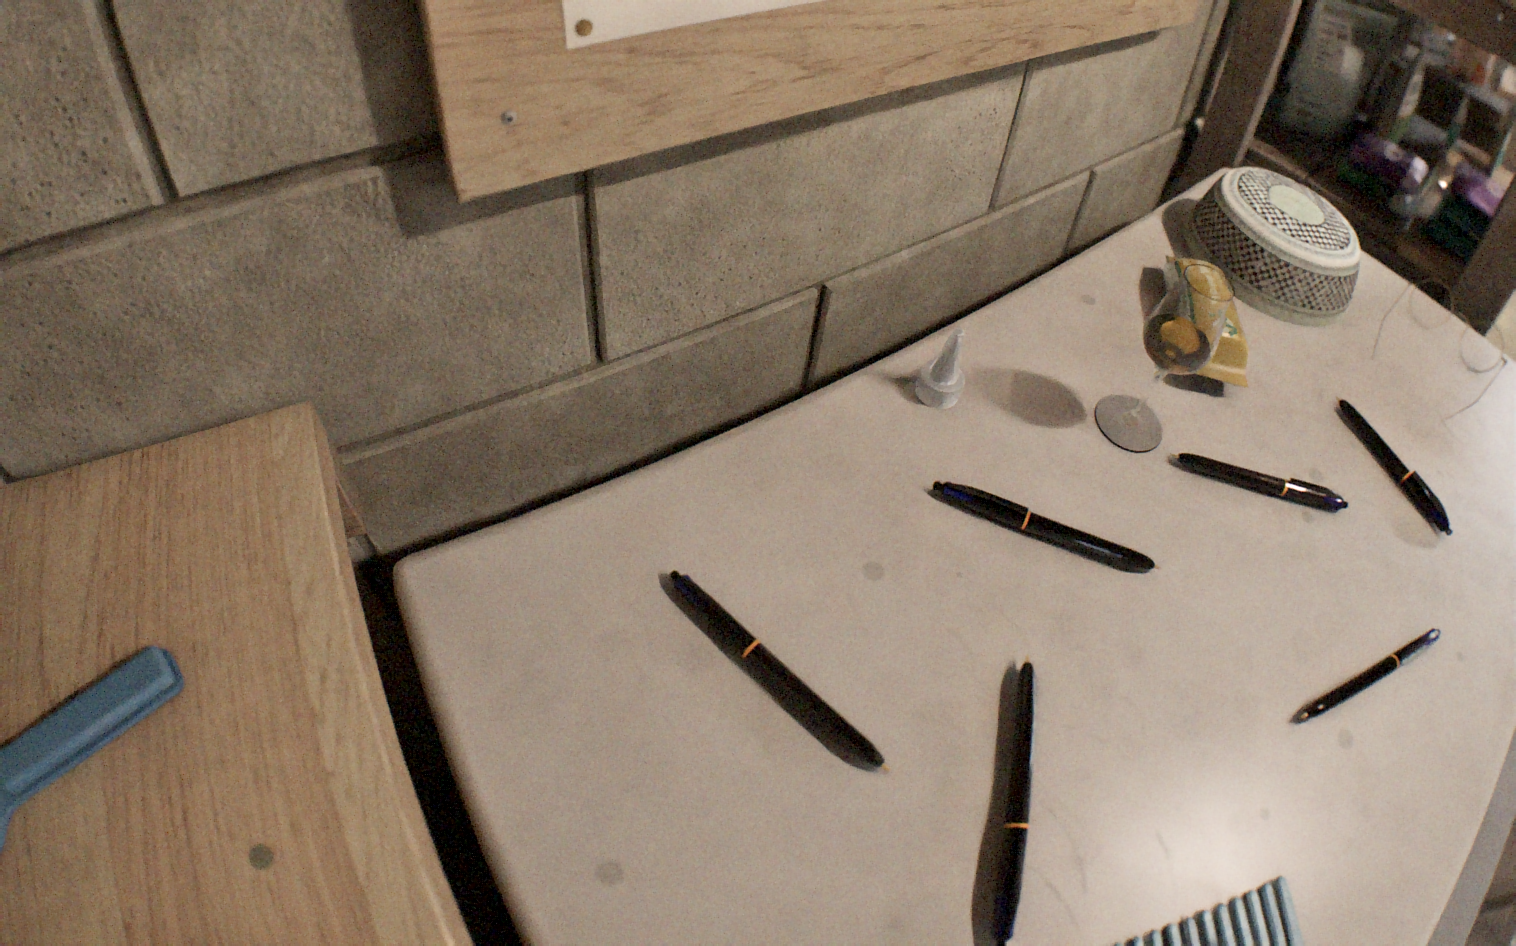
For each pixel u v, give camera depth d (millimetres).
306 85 298
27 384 283
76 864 144
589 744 267
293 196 320
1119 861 196
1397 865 138
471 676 292
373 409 410
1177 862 188
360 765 213
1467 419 362
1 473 299
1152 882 183
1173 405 424
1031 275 771
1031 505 370
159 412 334
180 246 300
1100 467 388
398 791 208
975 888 201
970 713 272
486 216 381
